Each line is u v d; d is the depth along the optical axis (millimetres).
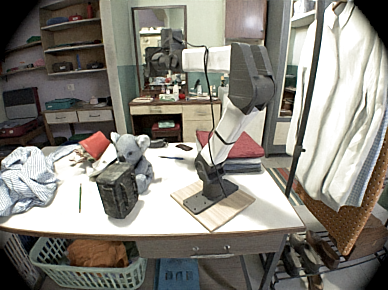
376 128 464
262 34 2123
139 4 2103
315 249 1048
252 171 759
